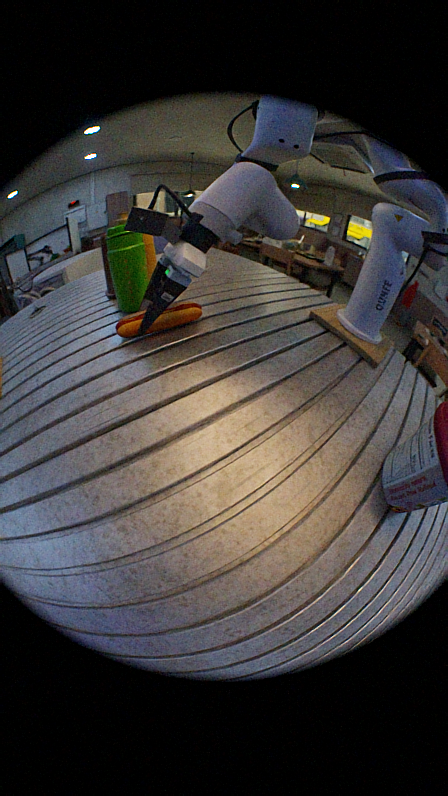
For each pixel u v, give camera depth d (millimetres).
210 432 188
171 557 107
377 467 161
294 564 104
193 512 137
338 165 801
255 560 109
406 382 263
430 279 1622
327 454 175
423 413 219
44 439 155
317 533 122
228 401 213
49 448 150
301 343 311
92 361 242
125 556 100
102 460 156
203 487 152
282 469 166
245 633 50
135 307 323
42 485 120
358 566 87
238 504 153
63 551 81
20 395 187
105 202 1930
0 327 364
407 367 297
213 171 2401
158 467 160
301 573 97
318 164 1225
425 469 86
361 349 286
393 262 177
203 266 195
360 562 90
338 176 1398
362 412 212
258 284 456
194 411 202
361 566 86
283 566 104
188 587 95
